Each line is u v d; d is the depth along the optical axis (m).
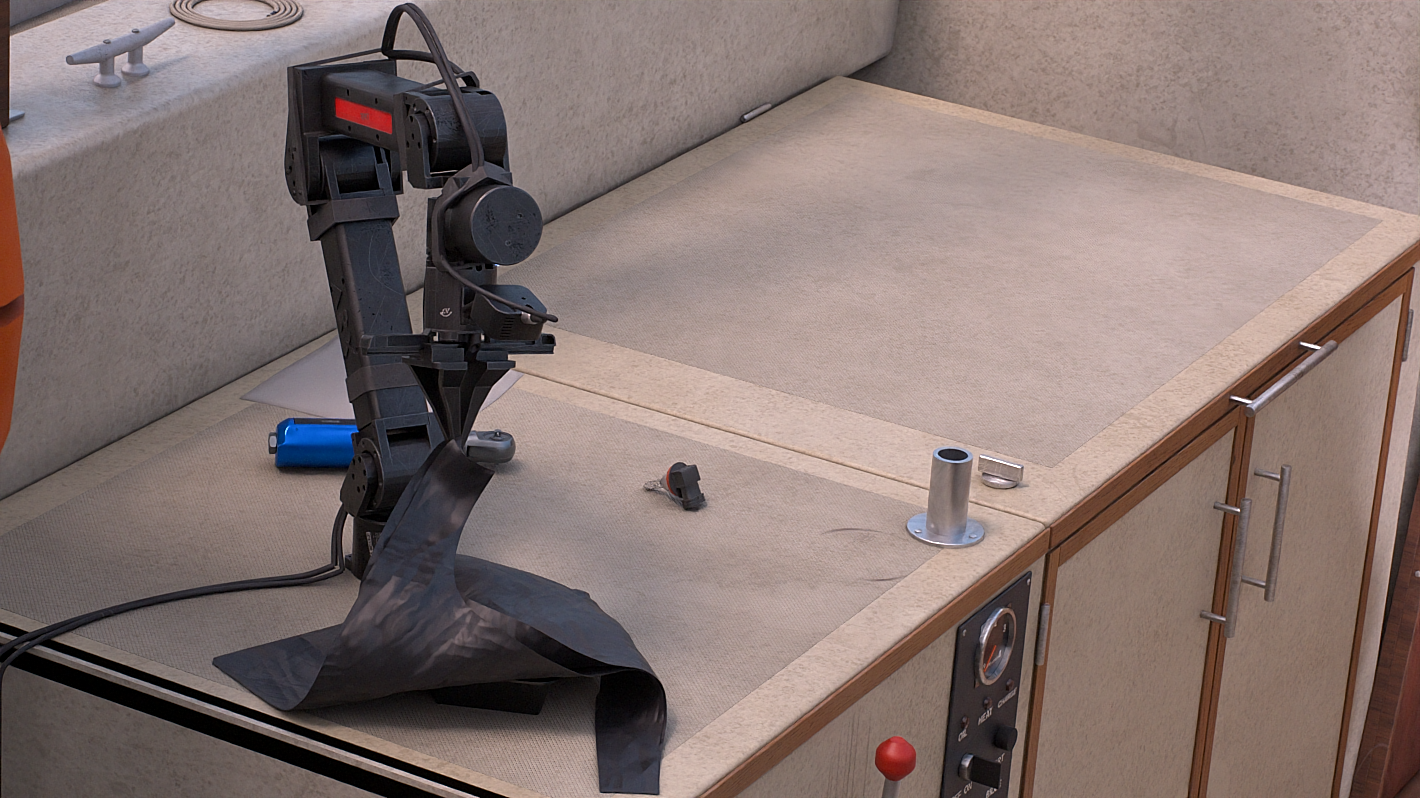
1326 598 4.446
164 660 3.283
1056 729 3.802
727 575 3.502
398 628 3.171
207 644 3.315
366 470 3.377
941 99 4.908
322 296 3.934
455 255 3.207
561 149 4.277
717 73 4.546
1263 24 4.705
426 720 3.217
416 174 3.210
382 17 3.917
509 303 3.121
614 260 4.186
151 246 3.659
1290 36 4.690
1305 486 4.282
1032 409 3.891
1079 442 3.824
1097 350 4.043
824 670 3.346
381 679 3.174
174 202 3.674
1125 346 4.058
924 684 3.488
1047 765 3.805
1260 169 4.723
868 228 4.324
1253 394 4.053
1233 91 4.729
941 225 4.347
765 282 4.156
